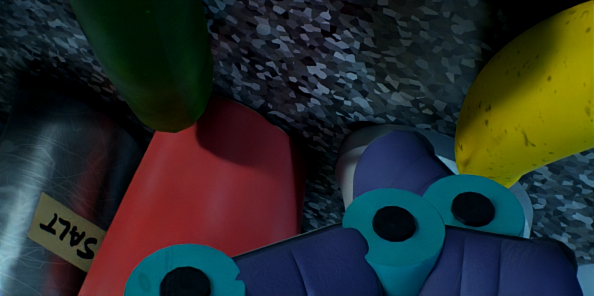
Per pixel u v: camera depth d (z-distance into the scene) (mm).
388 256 123
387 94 421
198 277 118
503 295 122
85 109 534
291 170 481
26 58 528
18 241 510
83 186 526
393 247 124
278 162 474
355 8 377
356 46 399
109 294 439
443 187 149
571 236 465
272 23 408
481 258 124
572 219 451
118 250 451
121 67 360
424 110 420
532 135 318
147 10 336
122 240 453
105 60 362
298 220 485
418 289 124
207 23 427
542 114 312
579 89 300
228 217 450
